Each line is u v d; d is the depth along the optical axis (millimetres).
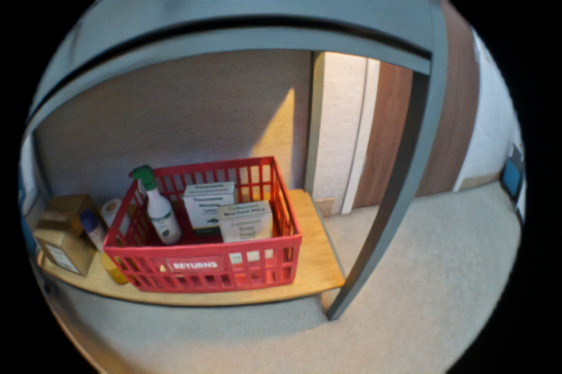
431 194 1038
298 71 583
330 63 575
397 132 757
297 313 594
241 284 489
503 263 489
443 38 129
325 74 596
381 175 878
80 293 511
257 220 463
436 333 420
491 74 534
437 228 838
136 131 603
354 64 581
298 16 124
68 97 117
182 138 653
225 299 456
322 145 748
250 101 621
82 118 510
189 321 552
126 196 468
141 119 584
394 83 630
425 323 475
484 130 810
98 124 547
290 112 660
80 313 429
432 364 306
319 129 645
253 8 116
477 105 697
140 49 121
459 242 738
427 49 139
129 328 476
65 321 325
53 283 459
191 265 382
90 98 481
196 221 577
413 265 694
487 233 729
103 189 700
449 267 642
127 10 88
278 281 470
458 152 880
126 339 435
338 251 791
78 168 615
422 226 861
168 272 394
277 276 454
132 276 465
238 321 569
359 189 905
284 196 488
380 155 813
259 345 504
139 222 530
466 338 299
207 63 529
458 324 399
